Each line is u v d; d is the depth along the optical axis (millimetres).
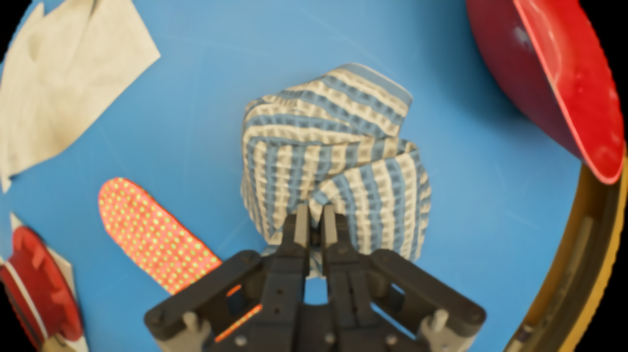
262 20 252
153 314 90
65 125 260
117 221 274
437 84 259
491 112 262
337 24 252
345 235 146
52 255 280
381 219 172
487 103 260
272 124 177
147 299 293
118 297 295
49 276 273
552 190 273
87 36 249
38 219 283
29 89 255
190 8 249
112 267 289
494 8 138
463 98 260
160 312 91
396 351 79
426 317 98
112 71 256
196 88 261
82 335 300
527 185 272
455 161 269
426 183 210
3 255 302
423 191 210
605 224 488
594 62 176
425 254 283
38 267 258
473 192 273
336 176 162
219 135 267
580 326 211
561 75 242
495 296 292
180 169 272
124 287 292
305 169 168
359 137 171
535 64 122
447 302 94
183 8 249
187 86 261
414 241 190
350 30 253
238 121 265
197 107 263
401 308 118
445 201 275
